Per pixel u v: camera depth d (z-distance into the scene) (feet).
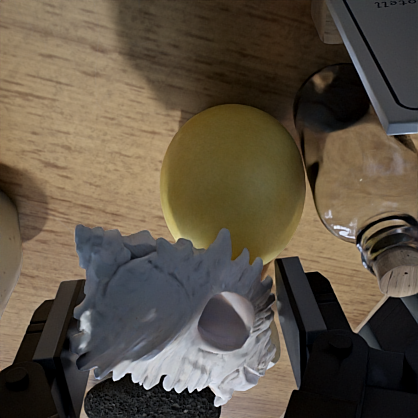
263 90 0.751
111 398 1.187
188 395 1.202
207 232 0.609
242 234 0.598
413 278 0.519
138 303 0.430
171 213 0.647
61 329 0.445
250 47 0.706
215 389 0.545
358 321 1.144
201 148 0.632
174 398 1.192
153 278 0.436
